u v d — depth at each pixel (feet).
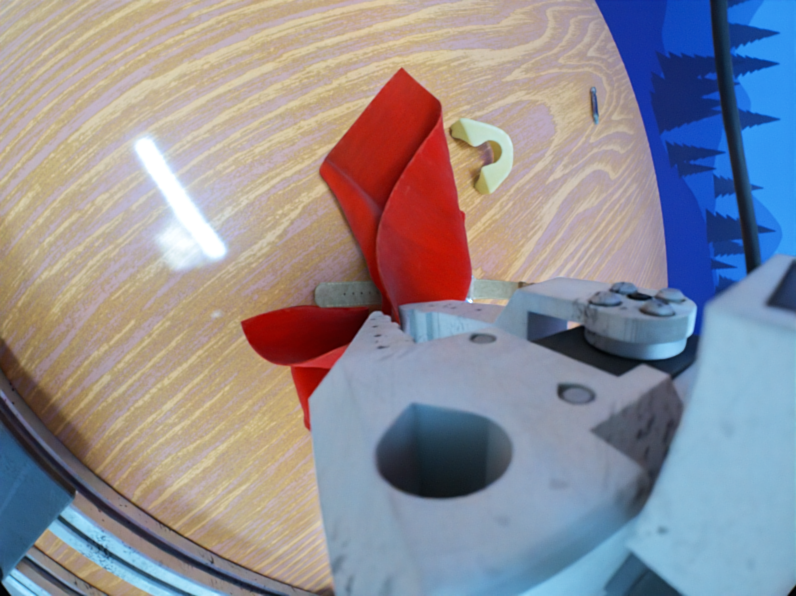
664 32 0.741
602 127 0.866
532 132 0.658
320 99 0.408
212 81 0.324
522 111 0.634
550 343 0.172
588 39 0.815
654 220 1.260
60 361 0.256
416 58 0.478
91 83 0.227
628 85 1.031
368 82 0.441
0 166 0.164
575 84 0.760
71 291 0.264
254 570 0.428
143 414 0.329
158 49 0.269
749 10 0.328
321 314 0.419
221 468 0.394
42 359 0.239
